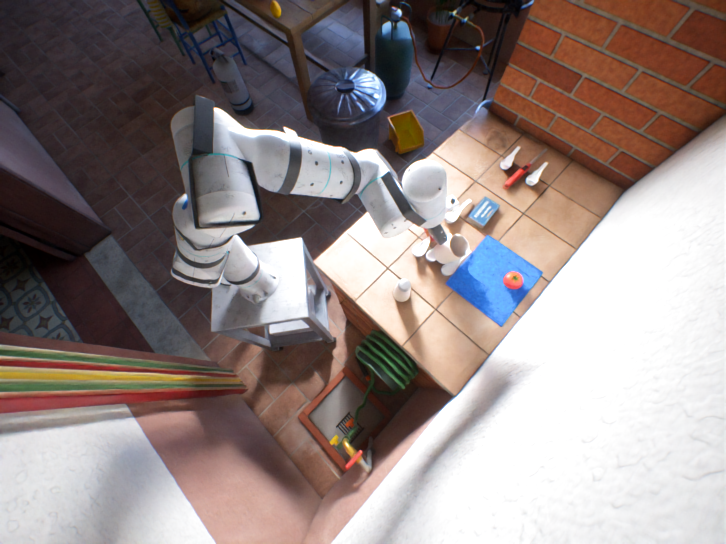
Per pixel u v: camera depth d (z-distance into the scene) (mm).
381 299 985
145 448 881
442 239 855
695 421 231
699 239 424
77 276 2093
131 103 2675
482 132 1205
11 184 1617
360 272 1022
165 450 939
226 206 418
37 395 659
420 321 953
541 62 989
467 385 869
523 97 1111
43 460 634
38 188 1727
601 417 319
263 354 1835
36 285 2086
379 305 978
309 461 1621
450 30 2112
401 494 643
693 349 286
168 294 2009
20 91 2815
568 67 948
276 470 1408
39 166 2089
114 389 845
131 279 2062
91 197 2330
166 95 2687
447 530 398
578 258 913
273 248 1204
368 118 1732
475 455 494
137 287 2039
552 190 1094
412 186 636
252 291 1068
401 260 1029
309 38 2856
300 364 1802
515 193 1098
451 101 2476
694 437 223
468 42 2702
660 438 245
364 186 691
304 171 526
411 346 927
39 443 654
